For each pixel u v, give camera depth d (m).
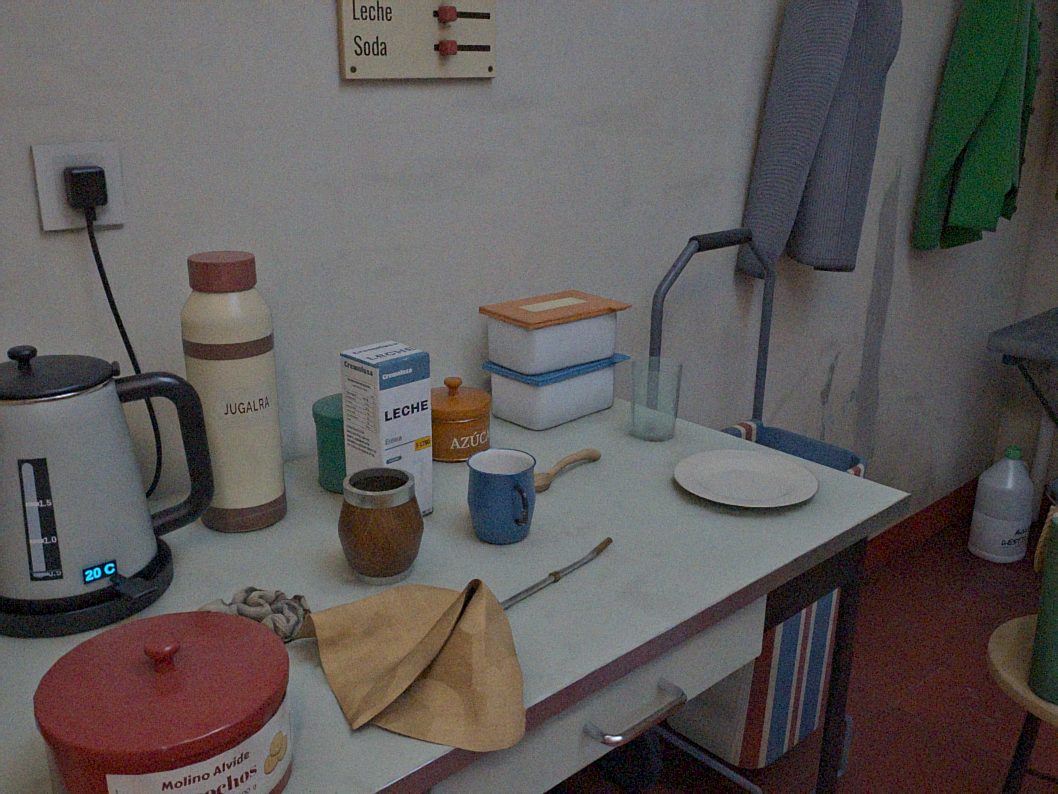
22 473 0.867
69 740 0.628
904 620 2.386
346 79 1.212
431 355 1.422
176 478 1.202
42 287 1.045
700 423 1.911
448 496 1.190
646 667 0.936
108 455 0.906
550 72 1.444
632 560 1.044
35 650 0.877
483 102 1.375
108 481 0.908
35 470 0.868
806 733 1.767
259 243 1.200
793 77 1.708
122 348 1.119
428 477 1.124
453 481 1.232
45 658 0.866
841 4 1.645
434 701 0.798
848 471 1.619
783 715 1.685
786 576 1.049
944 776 1.870
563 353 1.389
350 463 1.116
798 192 1.746
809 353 2.119
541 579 1.004
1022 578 2.585
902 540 2.677
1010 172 2.106
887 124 2.107
